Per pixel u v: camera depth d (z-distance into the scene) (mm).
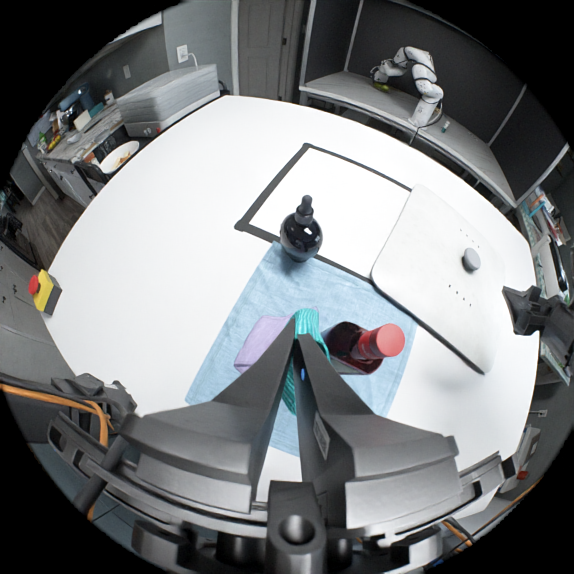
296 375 87
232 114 486
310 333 93
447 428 250
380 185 410
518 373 287
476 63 436
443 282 310
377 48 864
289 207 362
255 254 325
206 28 398
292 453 231
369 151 457
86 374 167
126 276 293
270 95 1672
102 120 509
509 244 424
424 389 273
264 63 1287
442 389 274
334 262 332
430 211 369
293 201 368
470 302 302
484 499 164
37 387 51
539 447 465
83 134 475
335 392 60
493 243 407
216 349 272
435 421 255
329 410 53
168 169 384
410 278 308
